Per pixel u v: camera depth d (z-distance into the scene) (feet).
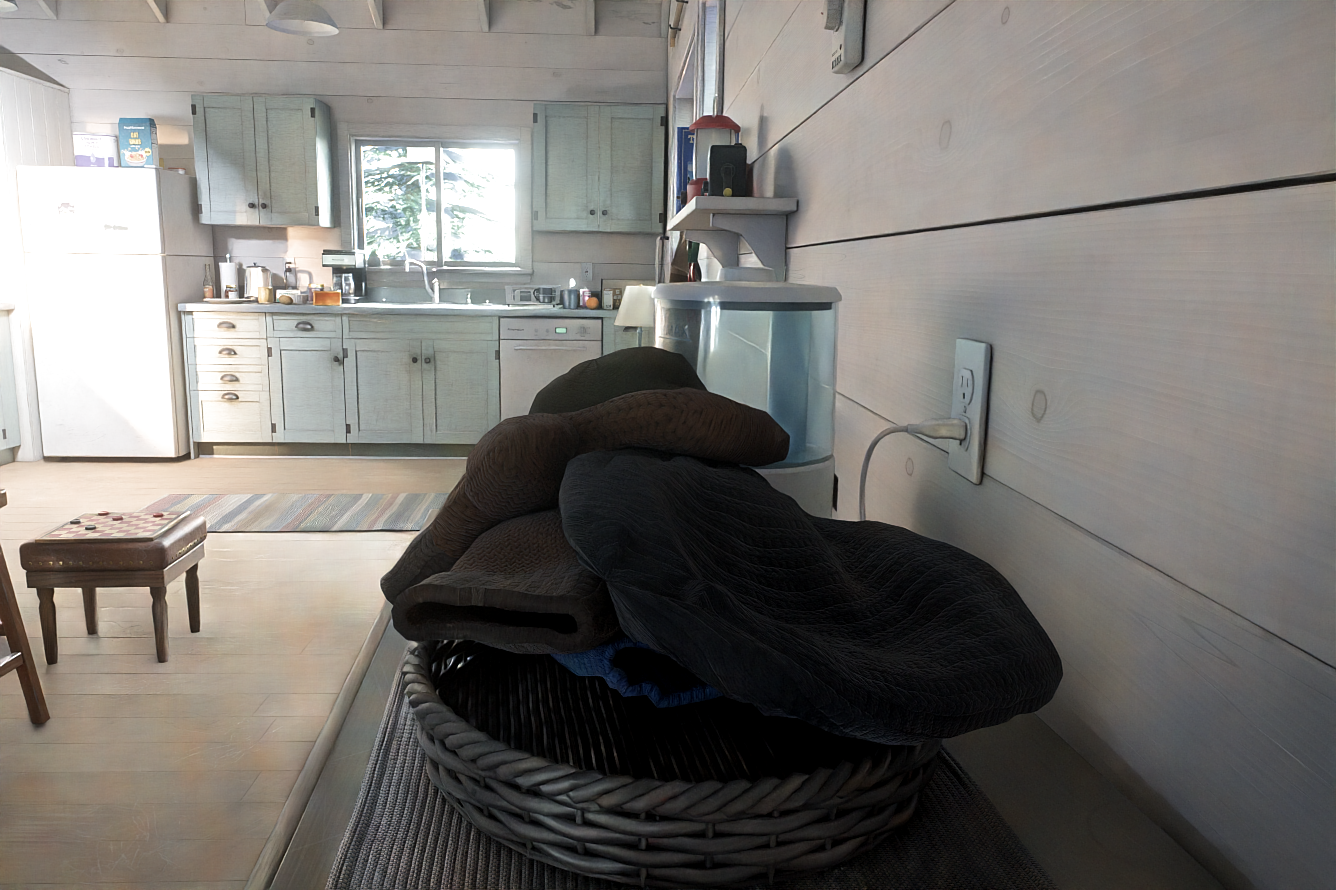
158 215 17.893
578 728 1.830
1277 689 1.435
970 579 1.761
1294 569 1.404
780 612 1.604
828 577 1.693
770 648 1.352
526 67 20.105
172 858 6.323
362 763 1.771
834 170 4.435
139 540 9.135
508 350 19.085
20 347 18.304
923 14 3.133
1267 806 1.454
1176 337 1.705
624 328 19.144
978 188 2.654
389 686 2.098
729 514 1.650
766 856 1.382
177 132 19.987
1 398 17.981
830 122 4.528
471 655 2.128
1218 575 1.581
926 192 3.104
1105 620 1.940
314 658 9.576
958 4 2.824
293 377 19.027
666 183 20.313
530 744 1.765
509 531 1.785
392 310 18.761
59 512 14.954
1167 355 1.733
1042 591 2.228
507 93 20.169
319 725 8.184
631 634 1.422
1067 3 2.134
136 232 17.900
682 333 3.026
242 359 18.896
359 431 19.246
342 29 19.800
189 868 6.222
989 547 2.547
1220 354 1.580
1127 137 1.877
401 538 13.852
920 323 3.151
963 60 2.779
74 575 9.130
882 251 3.612
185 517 10.005
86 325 18.141
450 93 20.115
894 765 1.447
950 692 1.451
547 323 19.013
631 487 1.567
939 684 1.453
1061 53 2.161
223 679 9.055
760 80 6.793
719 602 1.387
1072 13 2.110
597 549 1.464
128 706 8.475
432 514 3.562
